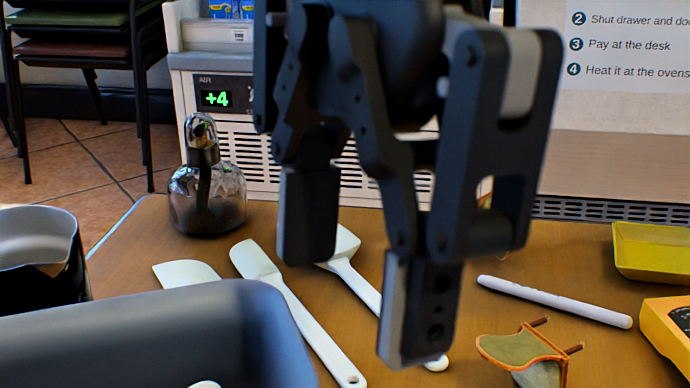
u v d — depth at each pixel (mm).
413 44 198
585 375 572
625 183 2064
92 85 2948
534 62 178
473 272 703
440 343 224
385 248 746
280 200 284
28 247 552
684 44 1879
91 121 3112
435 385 567
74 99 3094
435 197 194
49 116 3153
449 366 586
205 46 2177
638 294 664
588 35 1915
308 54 239
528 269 705
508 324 631
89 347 423
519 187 195
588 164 2061
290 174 277
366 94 209
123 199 2470
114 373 431
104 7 2362
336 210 291
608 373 573
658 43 1890
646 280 677
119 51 2340
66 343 420
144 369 435
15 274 467
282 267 720
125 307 431
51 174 2659
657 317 585
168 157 2763
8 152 2846
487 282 673
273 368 408
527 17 1926
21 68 3103
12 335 414
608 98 1974
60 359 420
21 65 3097
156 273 706
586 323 629
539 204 2174
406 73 204
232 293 444
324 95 244
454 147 184
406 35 199
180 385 445
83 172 2667
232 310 442
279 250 290
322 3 236
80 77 3068
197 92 2200
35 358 416
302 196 282
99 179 2611
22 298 475
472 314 645
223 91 2182
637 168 2039
